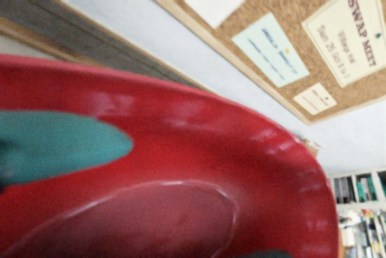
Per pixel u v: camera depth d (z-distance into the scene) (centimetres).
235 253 18.6
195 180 18.4
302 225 21.0
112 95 7.2
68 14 13.6
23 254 9.3
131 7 17.4
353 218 175.1
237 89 29.4
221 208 20.2
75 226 11.1
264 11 17.7
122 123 9.1
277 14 18.0
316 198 22.2
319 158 69.6
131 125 9.5
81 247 11.0
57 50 12.6
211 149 16.4
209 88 25.4
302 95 30.6
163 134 11.7
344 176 98.8
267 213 22.4
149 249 13.7
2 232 8.7
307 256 17.9
